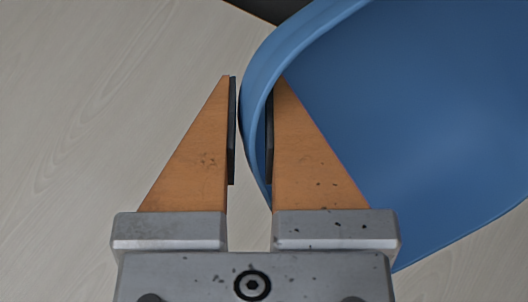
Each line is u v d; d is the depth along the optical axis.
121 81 0.549
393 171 0.211
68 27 0.574
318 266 0.113
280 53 0.142
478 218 0.190
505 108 0.190
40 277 0.514
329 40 0.177
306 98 0.189
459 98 0.197
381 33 0.179
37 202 0.533
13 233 0.530
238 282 0.114
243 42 0.536
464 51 0.185
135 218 0.135
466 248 0.455
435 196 0.205
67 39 0.571
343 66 0.184
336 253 0.114
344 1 0.138
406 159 0.210
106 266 0.505
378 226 0.124
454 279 0.451
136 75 0.547
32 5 0.589
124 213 0.136
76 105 0.551
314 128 0.147
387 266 0.112
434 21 0.179
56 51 0.570
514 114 0.188
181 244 0.129
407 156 0.209
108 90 0.549
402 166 0.211
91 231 0.516
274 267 0.115
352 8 0.133
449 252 0.457
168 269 0.118
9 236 0.529
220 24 0.545
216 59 0.536
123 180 0.523
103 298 0.499
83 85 0.555
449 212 0.198
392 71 0.189
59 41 0.572
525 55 0.172
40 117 0.555
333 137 0.201
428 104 0.199
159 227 0.132
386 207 0.211
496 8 0.169
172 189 0.142
